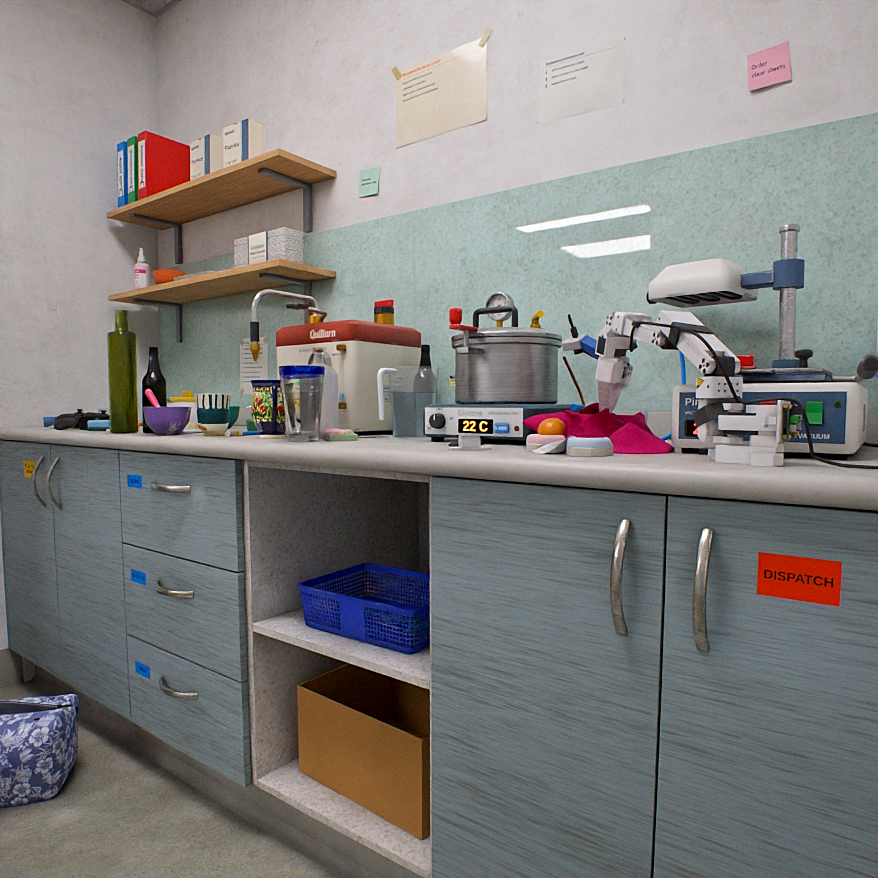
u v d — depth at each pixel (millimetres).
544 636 910
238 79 2160
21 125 2084
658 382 1379
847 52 1139
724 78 1267
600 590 856
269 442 1255
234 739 1371
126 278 2407
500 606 951
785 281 1076
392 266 1797
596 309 1452
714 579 768
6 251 2071
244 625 1345
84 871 1277
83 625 1768
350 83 1860
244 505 1331
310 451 1145
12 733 1468
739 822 764
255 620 1346
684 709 797
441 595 1015
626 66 1382
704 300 1231
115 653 1666
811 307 1198
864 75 1126
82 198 2260
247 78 2132
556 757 909
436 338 1721
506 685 952
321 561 1495
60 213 2202
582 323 1474
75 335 2266
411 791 1182
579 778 889
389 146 1786
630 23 1370
